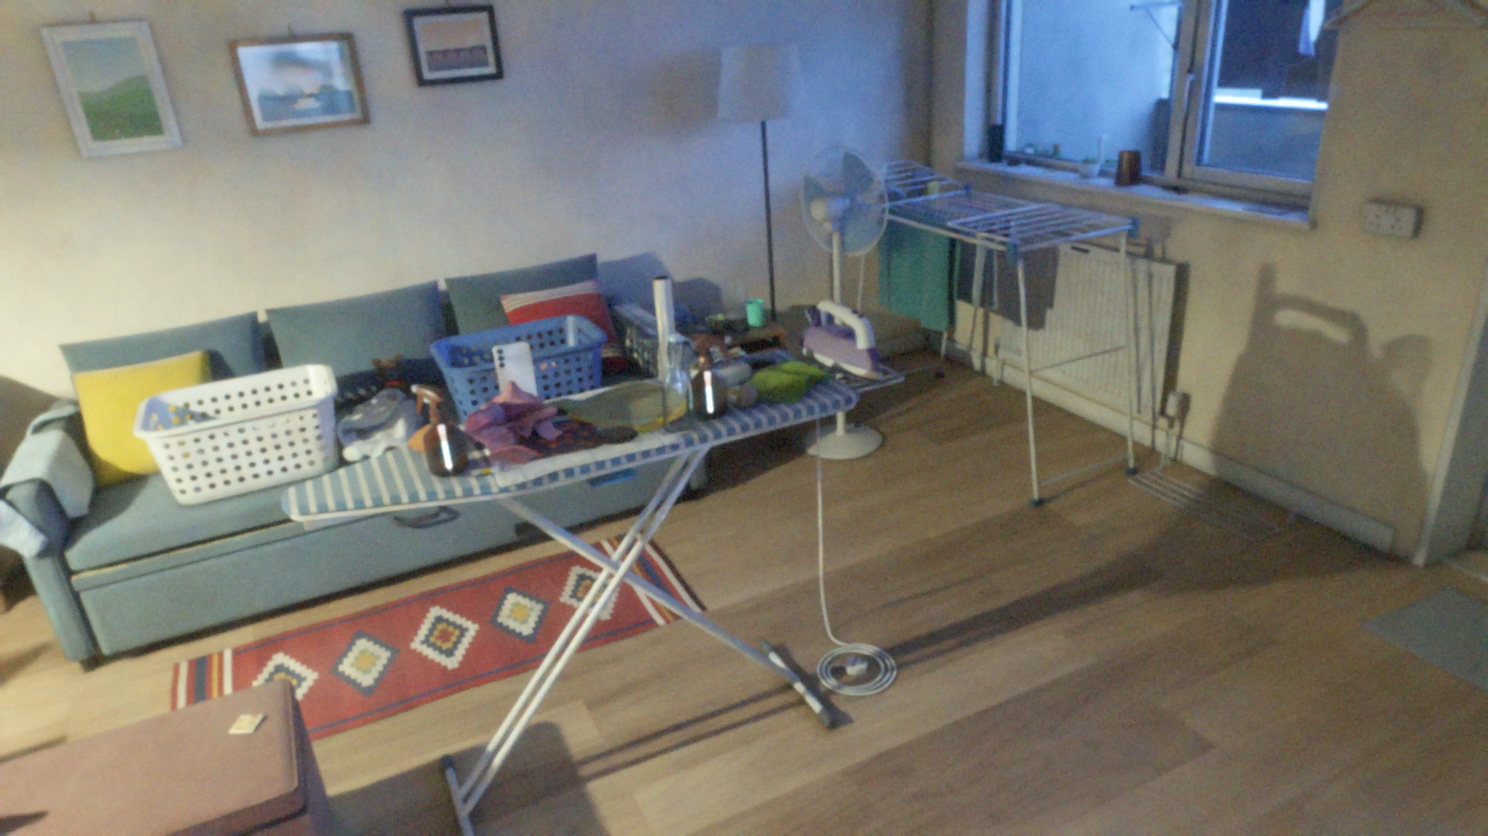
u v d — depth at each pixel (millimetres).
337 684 2752
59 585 2743
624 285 4186
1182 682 2534
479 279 3688
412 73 3546
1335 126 2867
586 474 1916
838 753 2379
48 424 3144
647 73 3923
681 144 4086
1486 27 2408
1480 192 2562
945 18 4321
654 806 2261
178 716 2054
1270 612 2783
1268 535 3155
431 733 2544
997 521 3354
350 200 3597
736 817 2214
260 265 3537
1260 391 3303
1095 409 4018
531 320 3609
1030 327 4146
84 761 1945
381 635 2959
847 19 4228
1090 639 2723
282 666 2847
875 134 4481
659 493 2244
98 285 3337
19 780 1908
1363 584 2877
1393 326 2848
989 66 4322
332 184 3552
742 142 4204
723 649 2792
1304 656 2597
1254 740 2328
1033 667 2629
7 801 1859
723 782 2316
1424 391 2810
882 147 4520
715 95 4080
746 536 3373
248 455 2961
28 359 3319
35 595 3323
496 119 3727
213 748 1951
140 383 3126
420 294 3598
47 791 1878
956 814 2180
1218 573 2979
